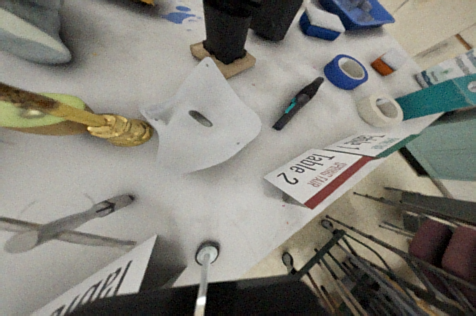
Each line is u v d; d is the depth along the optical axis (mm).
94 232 105
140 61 157
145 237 113
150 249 101
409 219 986
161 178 129
